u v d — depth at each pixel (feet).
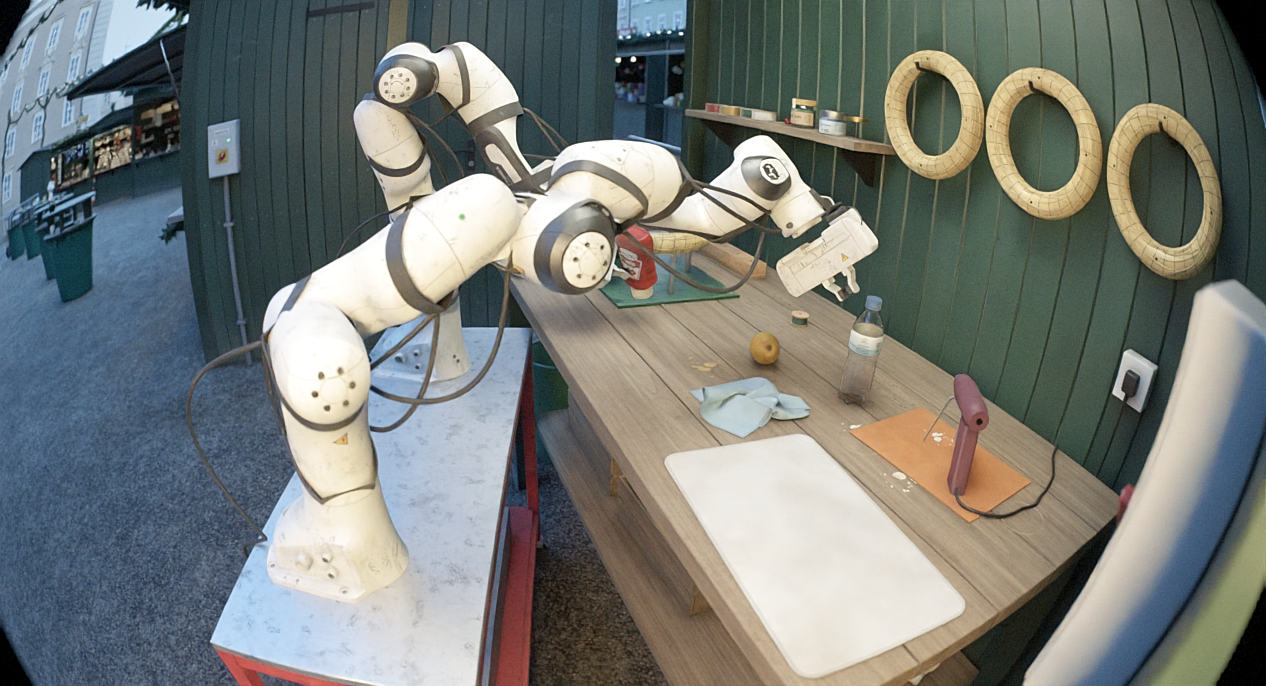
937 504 2.740
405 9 5.695
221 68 7.757
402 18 5.729
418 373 4.323
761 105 6.225
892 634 1.985
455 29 9.118
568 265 2.397
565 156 2.601
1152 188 2.267
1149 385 2.388
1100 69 2.399
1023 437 3.277
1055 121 2.931
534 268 2.456
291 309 2.069
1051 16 2.631
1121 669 0.630
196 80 7.629
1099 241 2.795
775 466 3.068
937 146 4.059
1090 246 2.877
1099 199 2.729
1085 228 2.892
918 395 3.817
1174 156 2.007
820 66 5.172
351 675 1.976
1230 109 1.288
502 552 4.846
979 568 2.275
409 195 3.949
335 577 2.355
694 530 2.634
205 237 8.828
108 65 6.606
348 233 9.876
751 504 2.785
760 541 2.545
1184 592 0.521
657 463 3.103
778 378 3.996
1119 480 2.706
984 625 1.984
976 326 3.981
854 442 3.292
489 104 3.507
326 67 8.576
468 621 2.359
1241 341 0.453
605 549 5.163
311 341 1.867
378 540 2.458
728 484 2.929
